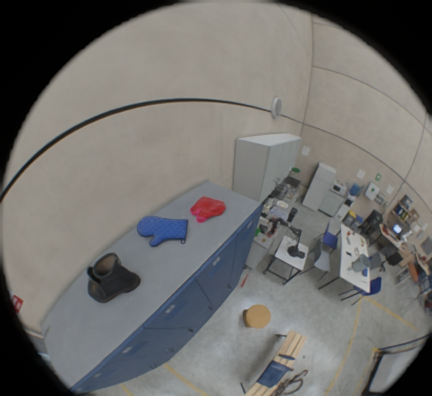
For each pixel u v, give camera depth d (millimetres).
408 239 1646
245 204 808
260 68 616
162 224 601
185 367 1124
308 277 2214
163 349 637
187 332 950
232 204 803
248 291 2073
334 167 2891
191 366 1150
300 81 1288
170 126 524
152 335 398
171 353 957
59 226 254
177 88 396
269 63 616
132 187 541
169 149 605
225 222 696
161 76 292
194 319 873
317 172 2890
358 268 1392
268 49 452
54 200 206
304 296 1957
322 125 2374
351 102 1352
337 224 3299
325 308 1737
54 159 146
